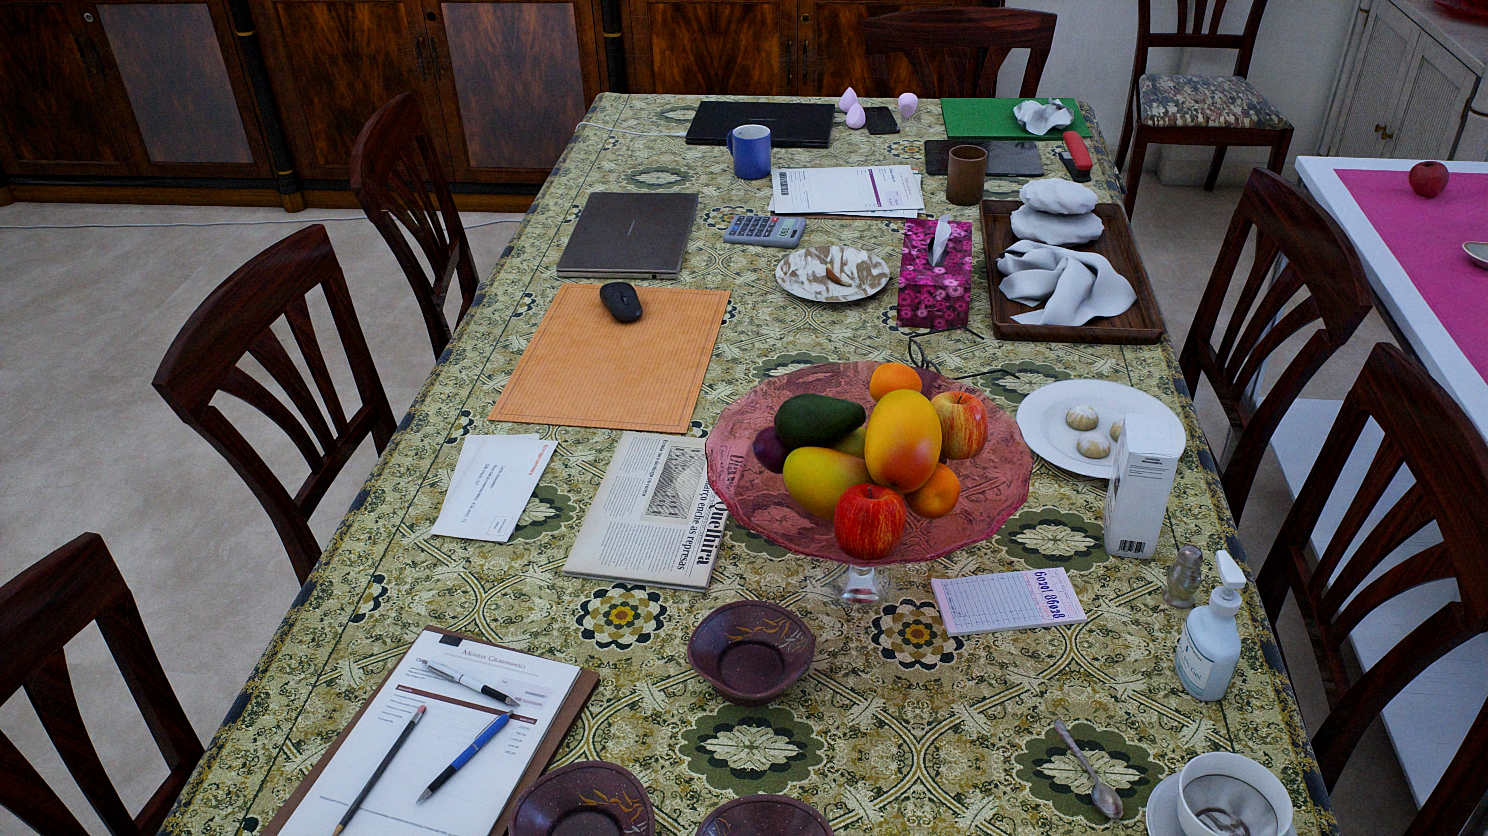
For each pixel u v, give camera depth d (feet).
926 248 6.340
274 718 4.116
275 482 5.806
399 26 11.981
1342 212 6.753
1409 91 10.596
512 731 3.985
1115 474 4.644
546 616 4.509
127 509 8.963
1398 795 6.561
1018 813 3.730
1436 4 10.610
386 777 3.839
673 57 11.864
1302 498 5.498
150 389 10.344
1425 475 4.721
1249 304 6.598
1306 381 5.884
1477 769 3.860
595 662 4.309
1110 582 4.582
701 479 5.118
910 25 9.294
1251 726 3.978
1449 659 6.420
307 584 4.672
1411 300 5.914
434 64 12.165
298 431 6.064
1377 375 5.154
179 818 3.766
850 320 6.268
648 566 4.670
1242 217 6.785
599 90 12.142
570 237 7.017
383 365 10.567
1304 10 11.987
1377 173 7.181
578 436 5.469
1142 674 4.191
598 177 7.889
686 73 11.954
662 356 5.998
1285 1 11.955
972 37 9.367
